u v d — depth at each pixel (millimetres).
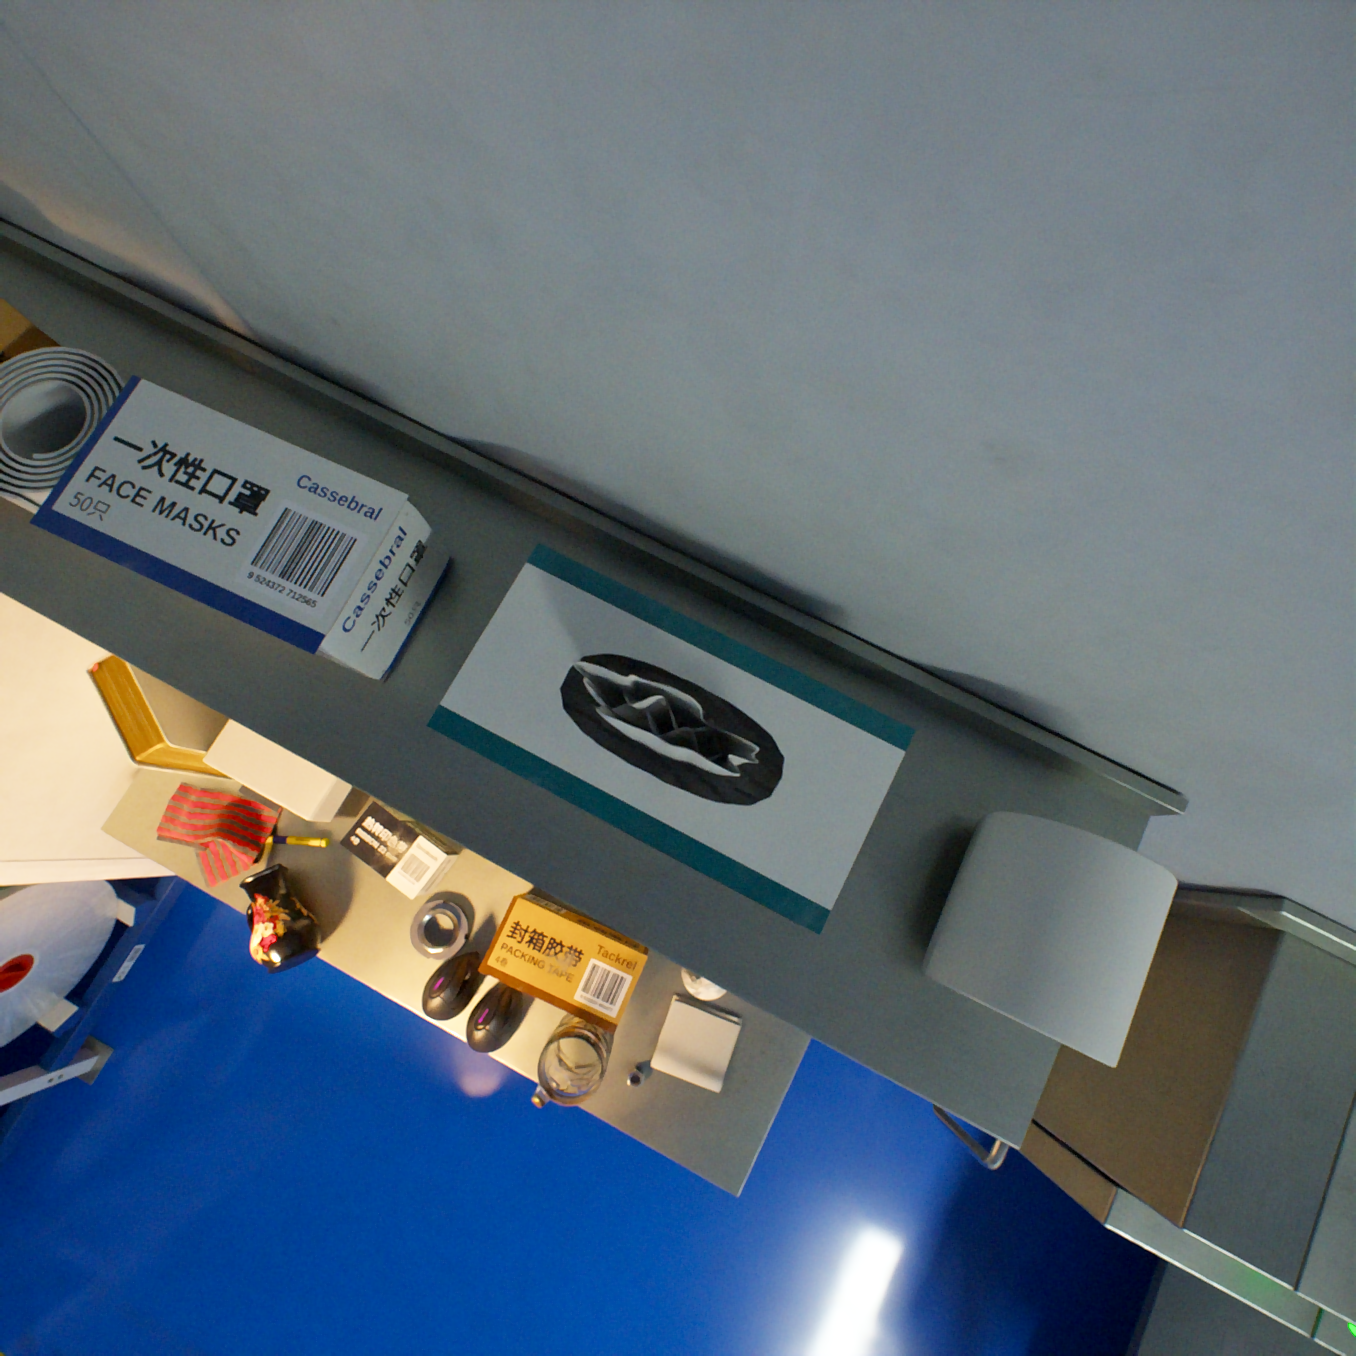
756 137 186
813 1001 435
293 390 512
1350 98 127
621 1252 1796
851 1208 1817
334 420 515
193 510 403
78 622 484
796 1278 1785
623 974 1028
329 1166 1835
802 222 203
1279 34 124
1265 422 190
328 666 478
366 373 453
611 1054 1104
